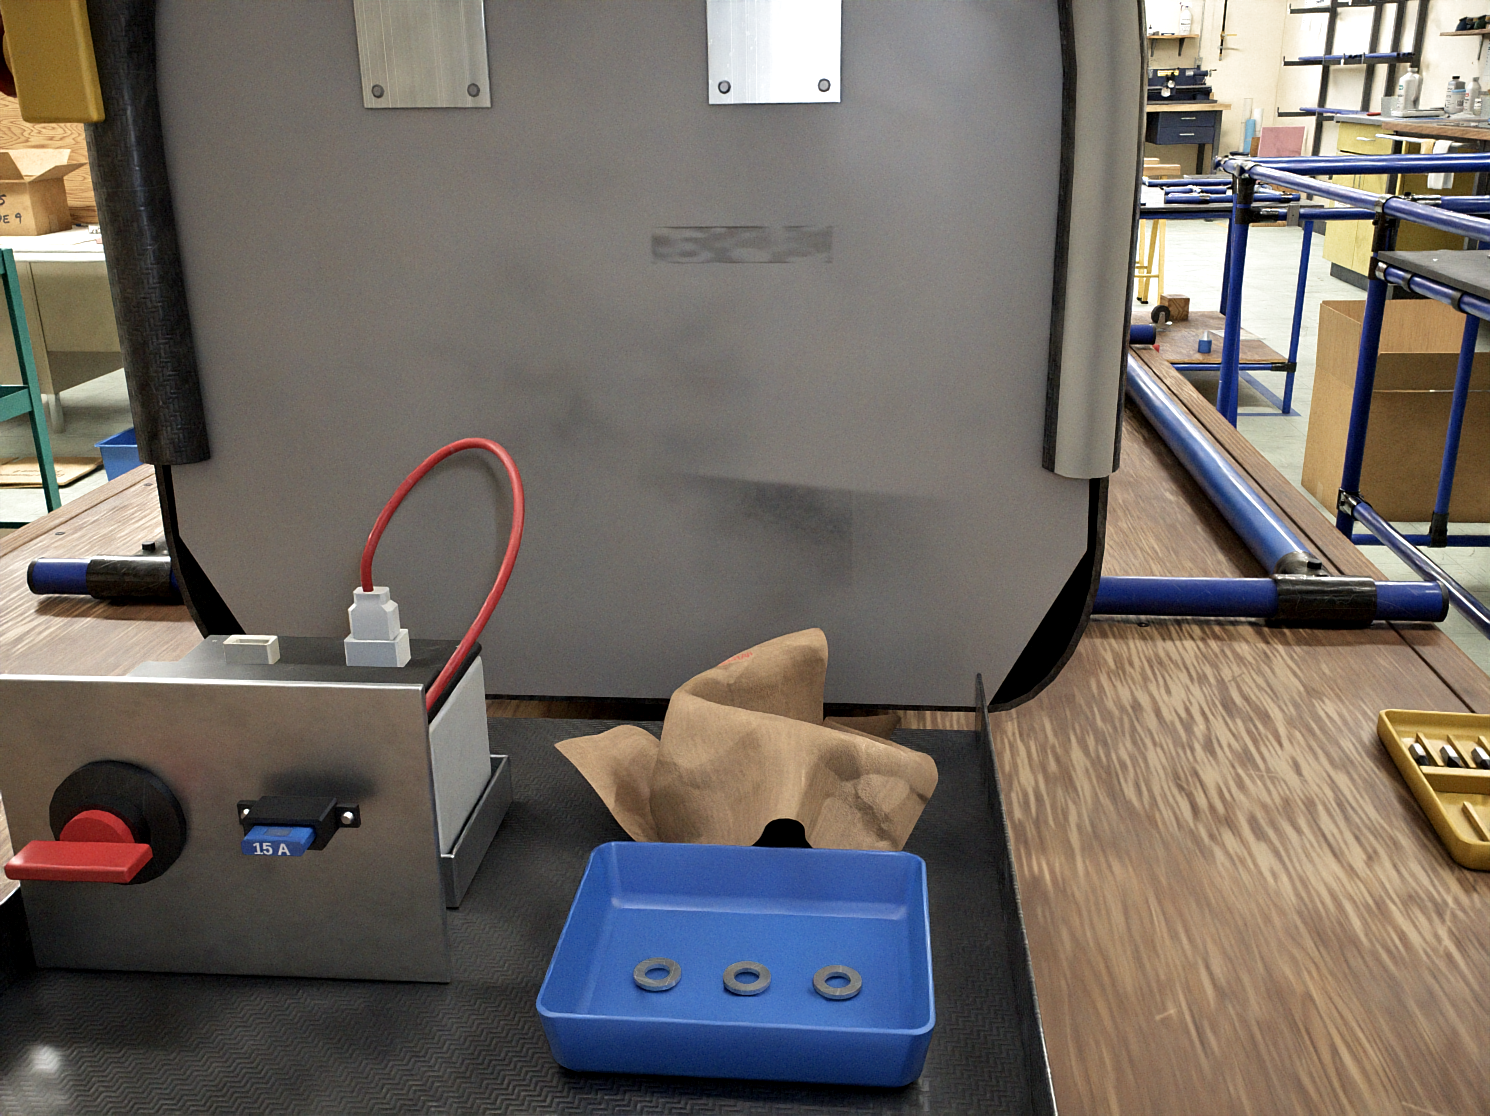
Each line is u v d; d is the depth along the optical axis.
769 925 0.490
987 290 0.602
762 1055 0.410
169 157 0.617
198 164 0.617
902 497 0.637
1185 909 0.642
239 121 0.609
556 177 0.604
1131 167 0.565
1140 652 0.925
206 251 0.630
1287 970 0.599
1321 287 7.791
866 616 0.658
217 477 0.666
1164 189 5.151
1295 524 1.187
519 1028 0.444
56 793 0.450
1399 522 3.778
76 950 0.476
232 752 0.444
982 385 0.616
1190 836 0.703
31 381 3.086
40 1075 0.428
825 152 0.590
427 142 0.604
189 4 0.595
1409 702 0.847
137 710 0.442
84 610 1.031
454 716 0.519
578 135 0.597
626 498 0.650
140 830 0.444
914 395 0.621
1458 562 3.469
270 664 0.508
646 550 0.657
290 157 0.612
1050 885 0.662
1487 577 3.365
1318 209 3.022
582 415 0.638
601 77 0.589
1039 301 0.602
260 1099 0.416
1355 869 0.673
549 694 0.687
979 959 0.474
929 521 0.639
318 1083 0.422
